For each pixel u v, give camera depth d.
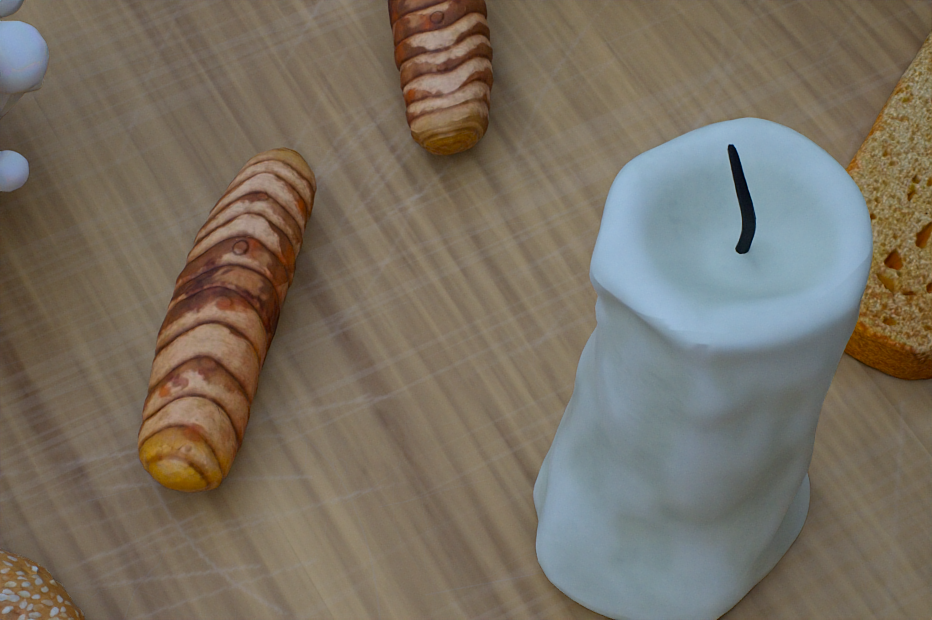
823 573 0.404
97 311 0.435
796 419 0.340
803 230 0.320
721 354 0.306
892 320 0.422
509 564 0.404
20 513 0.408
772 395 0.324
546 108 0.468
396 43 0.460
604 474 0.365
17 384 0.424
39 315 0.434
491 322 0.435
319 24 0.480
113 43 0.476
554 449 0.385
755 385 0.319
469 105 0.444
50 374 0.426
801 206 0.321
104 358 0.428
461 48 0.450
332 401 0.424
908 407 0.426
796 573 0.404
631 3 0.486
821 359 0.319
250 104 0.467
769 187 0.322
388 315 0.436
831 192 0.318
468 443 0.419
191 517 0.408
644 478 0.355
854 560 0.406
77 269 0.440
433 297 0.438
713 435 0.333
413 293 0.439
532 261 0.444
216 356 0.404
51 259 0.442
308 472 0.414
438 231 0.448
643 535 0.375
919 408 0.426
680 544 0.372
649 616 0.389
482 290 0.440
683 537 0.370
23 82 0.407
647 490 0.357
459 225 0.449
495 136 0.463
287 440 0.418
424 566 0.403
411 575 0.402
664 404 0.329
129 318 0.434
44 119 0.463
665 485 0.352
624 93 0.471
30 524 0.406
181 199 0.451
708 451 0.337
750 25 0.483
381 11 0.483
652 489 0.356
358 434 0.419
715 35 0.481
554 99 0.469
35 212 0.449
